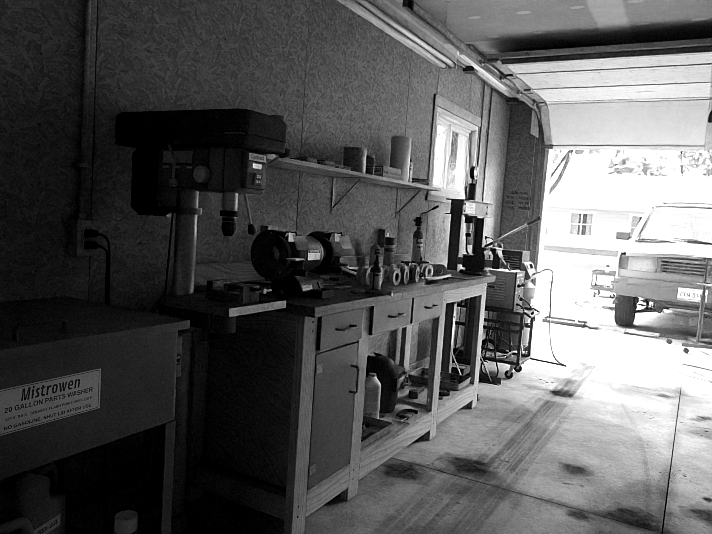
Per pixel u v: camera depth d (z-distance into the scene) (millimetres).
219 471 2513
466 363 4796
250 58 2715
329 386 2417
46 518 1766
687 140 5385
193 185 1982
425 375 4212
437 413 3524
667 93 4949
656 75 4419
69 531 1945
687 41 3660
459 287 3482
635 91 4956
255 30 2725
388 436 2998
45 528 1765
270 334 2390
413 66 4165
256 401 2438
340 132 3434
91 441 1495
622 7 3444
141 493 2411
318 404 2357
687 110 5170
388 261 3797
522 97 5353
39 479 1742
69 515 2131
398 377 3335
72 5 1951
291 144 3044
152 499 2465
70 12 1948
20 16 1811
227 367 2505
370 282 2741
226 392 2513
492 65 4803
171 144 1973
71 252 2013
